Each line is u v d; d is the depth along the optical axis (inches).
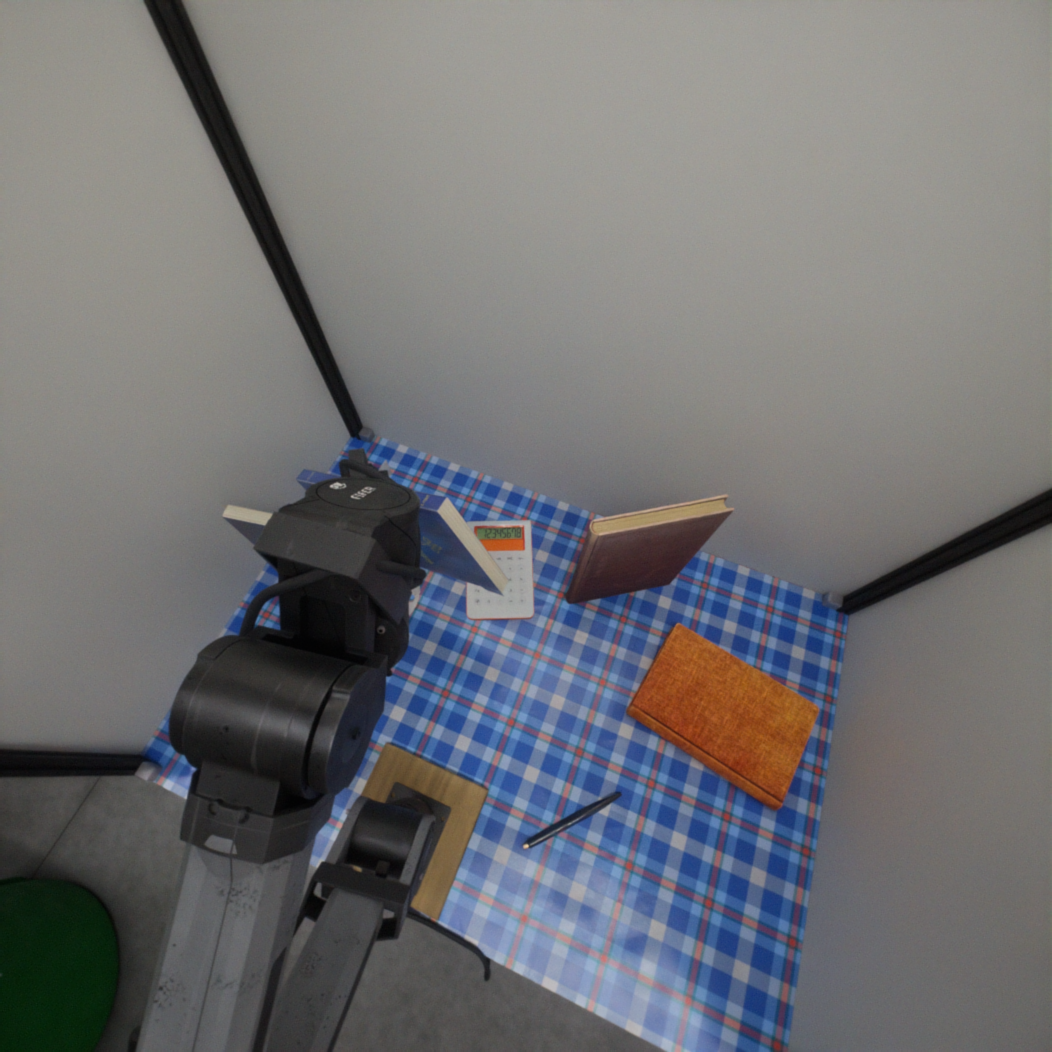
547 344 21.33
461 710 27.03
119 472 19.55
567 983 22.24
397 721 26.81
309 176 18.80
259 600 9.52
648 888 23.68
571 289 18.56
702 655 27.13
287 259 22.67
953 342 15.00
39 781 53.29
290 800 8.40
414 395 28.51
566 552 30.84
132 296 17.66
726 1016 21.75
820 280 14.97
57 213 14.83
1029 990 13.56
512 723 26.75
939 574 22.99
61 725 21.15
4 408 15.31
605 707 27.07
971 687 19.00
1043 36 9.67
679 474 25.32
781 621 29.00
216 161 18.77
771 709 25.97
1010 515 19.22
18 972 37.69
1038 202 11.68
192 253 19.17
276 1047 13.02
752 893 23.59
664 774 25.70
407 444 33.84
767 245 14.71
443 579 30.14
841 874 22.02
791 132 12.33
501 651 28.34
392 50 14.18
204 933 8.07
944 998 15.69
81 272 15.94
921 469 19.35
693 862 24.11
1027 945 14.00
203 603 26.63
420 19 13.30
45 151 14.07
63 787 53.04
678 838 24.52
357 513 9.40
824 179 12.87
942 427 17.50
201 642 27.58
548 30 12.47
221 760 7.92
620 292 17.89
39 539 17.64
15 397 15.47
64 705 20.94
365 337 25.74
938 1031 15.49
